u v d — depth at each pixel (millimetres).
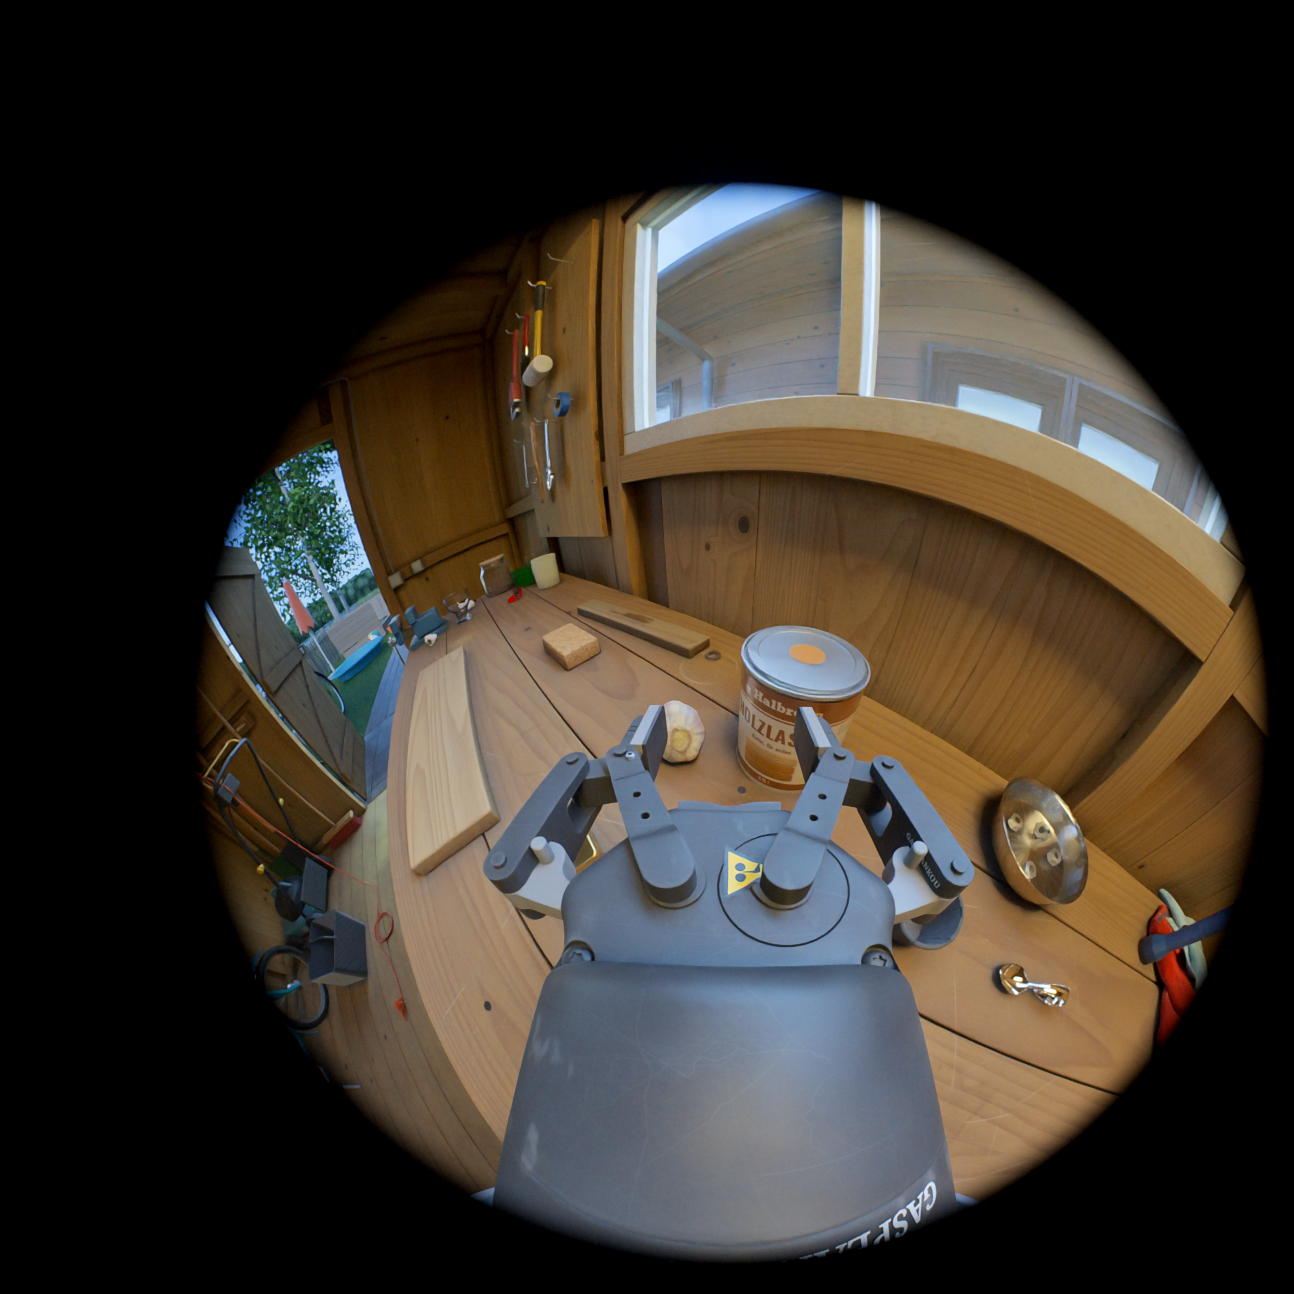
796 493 309
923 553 254
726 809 85
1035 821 207
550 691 366
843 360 138
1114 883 127
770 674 194
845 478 240
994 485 136
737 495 362
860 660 213
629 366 253
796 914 55
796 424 223
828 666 206
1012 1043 70
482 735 302
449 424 513
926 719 363
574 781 91
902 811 80
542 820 73
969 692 296
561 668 406
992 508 151
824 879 62
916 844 67
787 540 363
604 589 663
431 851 166
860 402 166
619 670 399
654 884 53
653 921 53
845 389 163
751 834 75
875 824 98
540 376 281
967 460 139
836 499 281
